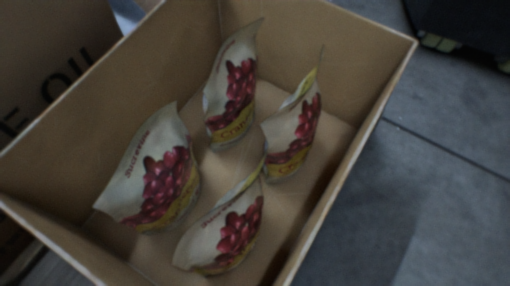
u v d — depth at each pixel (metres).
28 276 0.431
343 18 0.377
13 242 0.418
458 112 0.673
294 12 0.410
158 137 0.351
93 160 0.404
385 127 0.657
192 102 0.546
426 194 0.597
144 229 0.404
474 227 0.571
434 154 0.632
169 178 0.362
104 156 0.420
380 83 0.422
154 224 0.393
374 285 0.529
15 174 0.312
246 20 0.472
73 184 0.394
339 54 0.423
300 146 0.400
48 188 0.360
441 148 0.642
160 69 0.432
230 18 0.488
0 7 0.271
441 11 0.631
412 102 0.683
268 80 0.559
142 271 0.431
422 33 0.718
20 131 0.346
